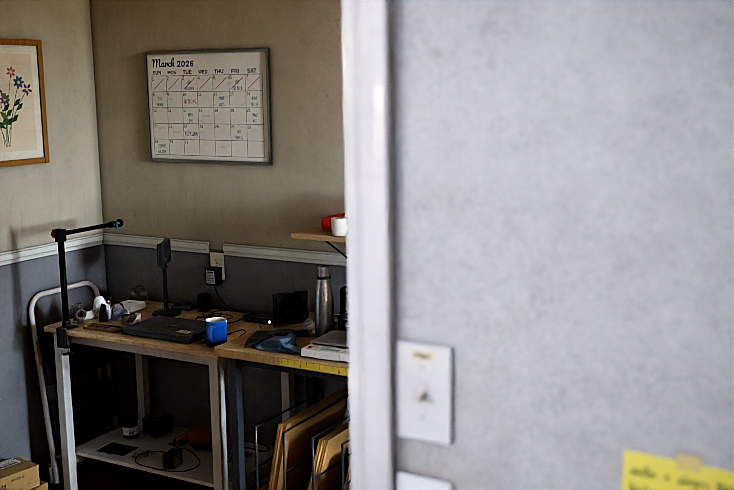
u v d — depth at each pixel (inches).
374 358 43.19
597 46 36.84
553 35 37.61
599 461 39.34
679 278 36.65
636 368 38.00
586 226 38.12
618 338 38.17
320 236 134.52
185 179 160.15
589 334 38.73
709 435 36.99
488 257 40.39
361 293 43.29
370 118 41.48
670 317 37.04
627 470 38.72
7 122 150.69
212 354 134.58
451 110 40.20
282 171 150.37
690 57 35.25
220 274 158.58
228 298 159.47
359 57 41.55
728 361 36.22
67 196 163.15
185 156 158.99
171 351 138.28
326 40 142.97
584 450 39.59
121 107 164.65
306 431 138.11
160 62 158.58
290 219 151.00
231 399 133.61
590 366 38.92
